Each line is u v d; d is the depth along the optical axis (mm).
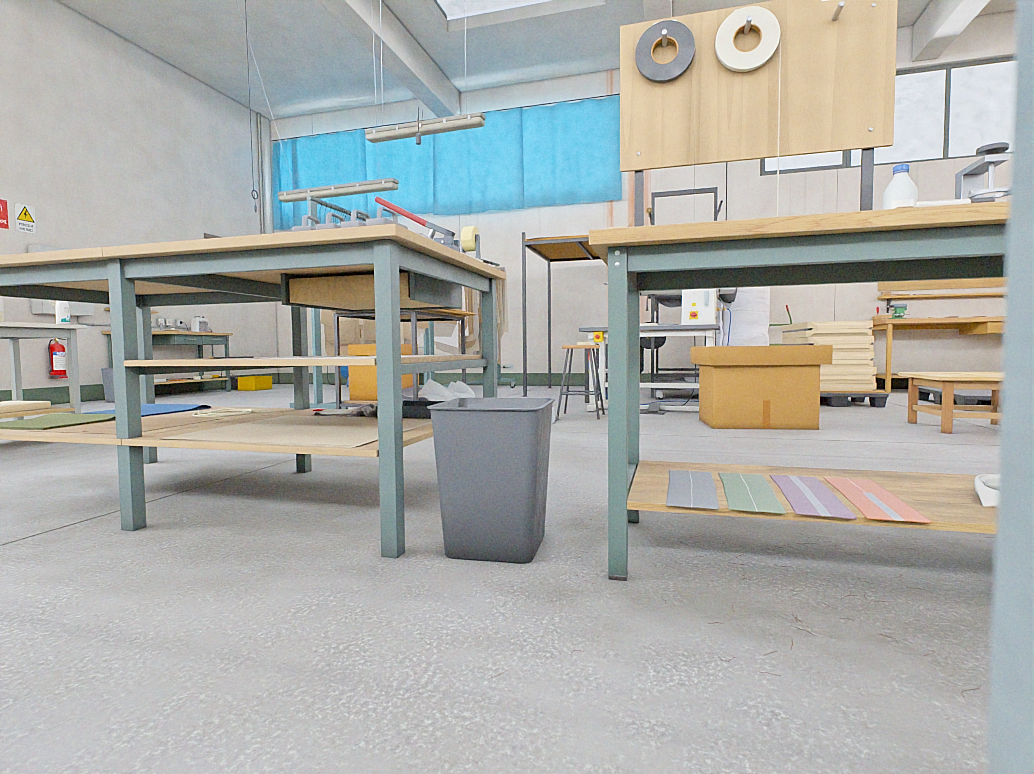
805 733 833
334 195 6237
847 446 3196
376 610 1242
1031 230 139
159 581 1412
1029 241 140
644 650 1066
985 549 1570
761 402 3889
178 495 2261
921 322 6584
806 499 1363
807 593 1303
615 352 1356
